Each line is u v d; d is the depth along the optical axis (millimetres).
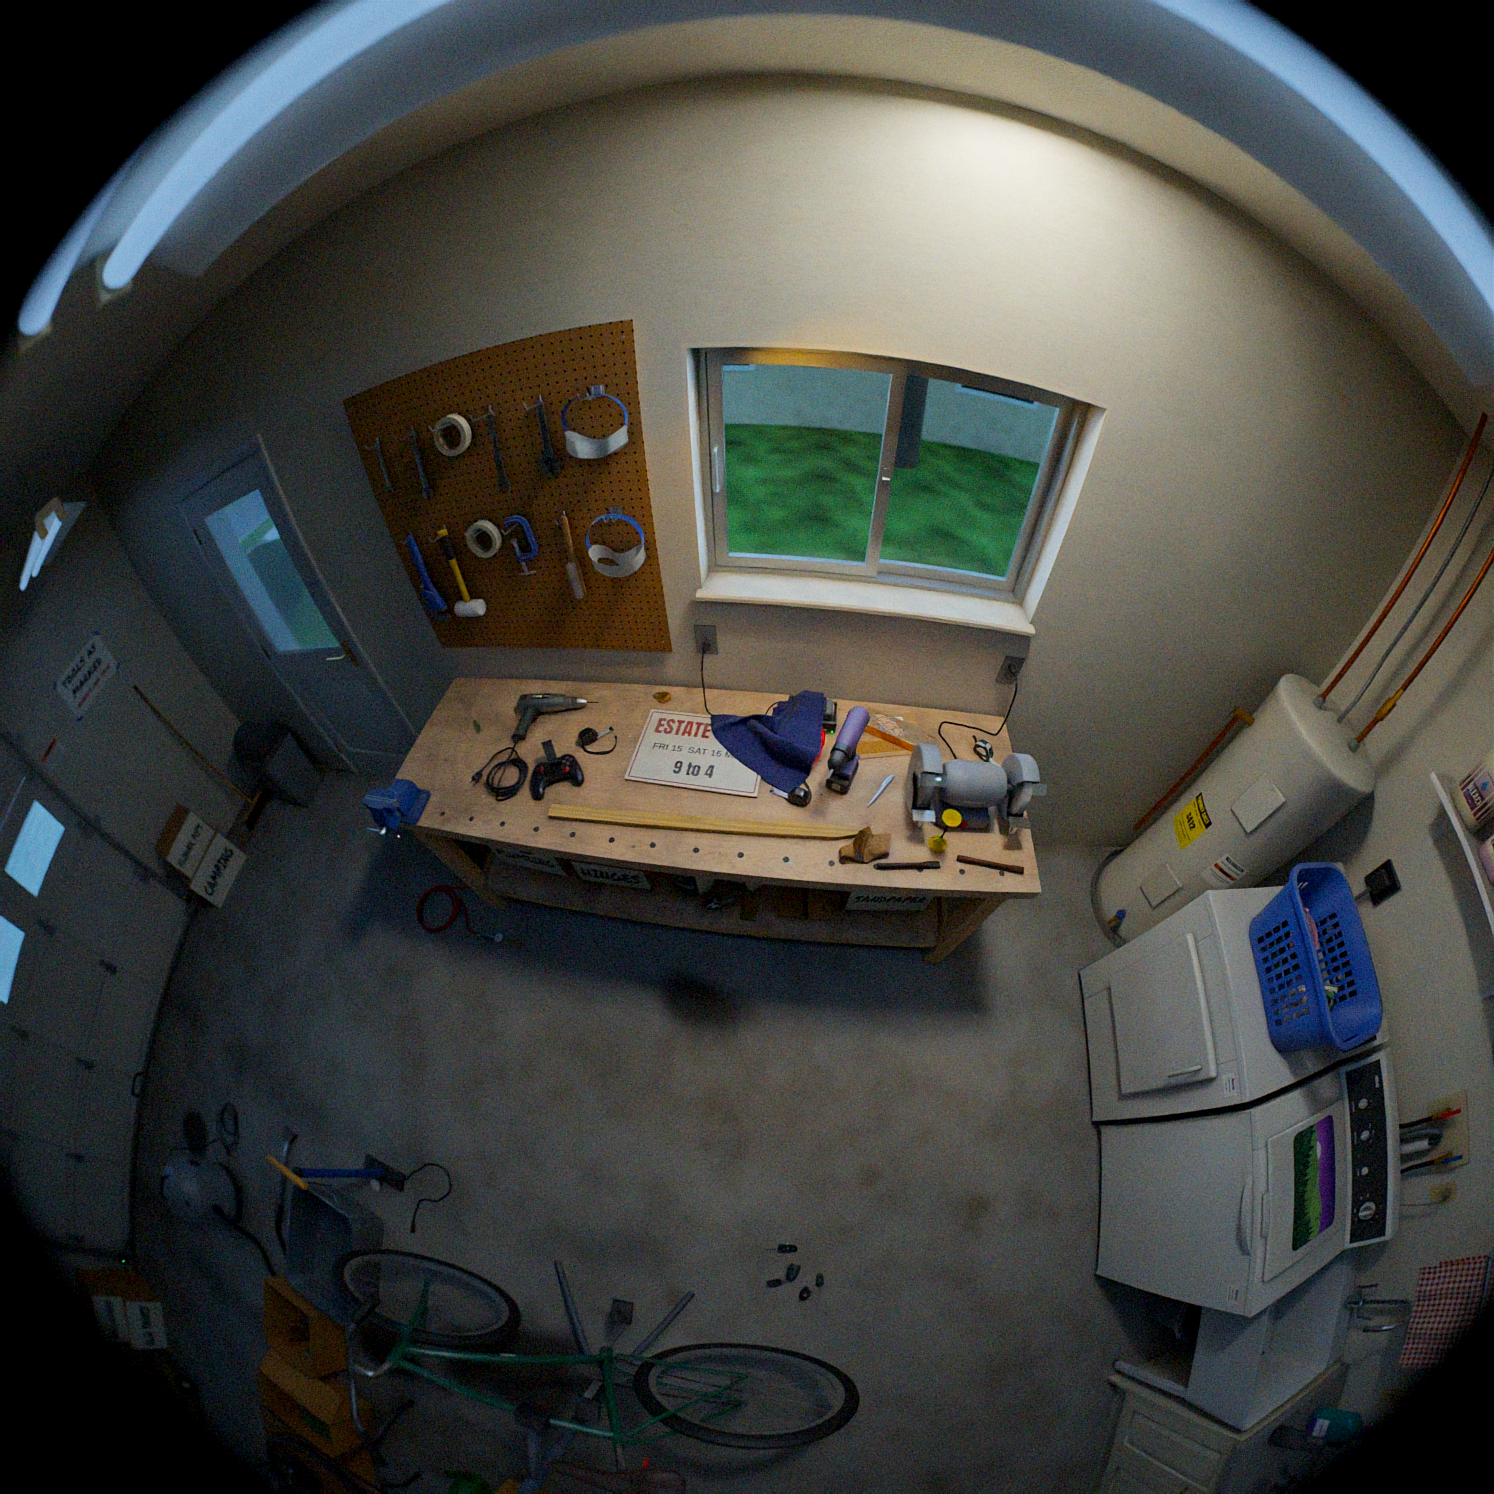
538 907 2045
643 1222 1281
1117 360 702
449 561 1229
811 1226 1306
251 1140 1024
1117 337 659
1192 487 883
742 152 462
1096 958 1941
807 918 1814
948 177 468
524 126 336
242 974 1546
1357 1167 465
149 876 1308
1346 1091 660
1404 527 628
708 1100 1603
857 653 1507
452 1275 891
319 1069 1388
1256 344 521
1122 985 1498
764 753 1477
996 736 1574
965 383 941
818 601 1336
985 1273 1134
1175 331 594
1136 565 1108
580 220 564
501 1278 1027
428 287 616
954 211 529
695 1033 1764
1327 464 652
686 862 1271
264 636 1527
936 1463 520
